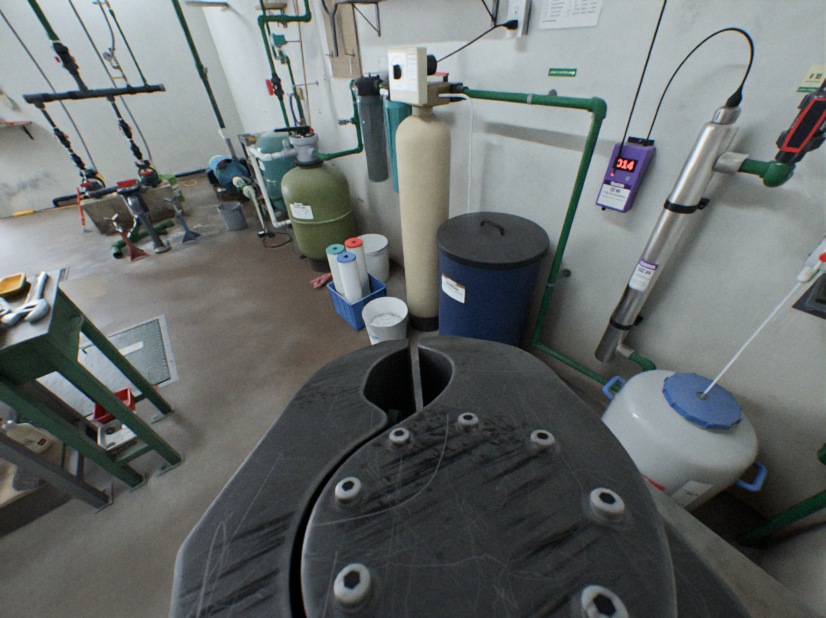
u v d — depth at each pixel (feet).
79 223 12.103
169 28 13.100
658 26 2.646
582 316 4.877
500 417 0.192
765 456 3.697
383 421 0.199
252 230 11.044
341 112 7.998
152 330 7.186
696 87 2.897
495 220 4.701
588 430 0.173
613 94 3.409
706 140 2.732
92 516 4.291
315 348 6.555
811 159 2.555
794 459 3.486
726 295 3.358
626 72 3.246
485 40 4.277
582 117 3.737
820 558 2.922
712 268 3.357
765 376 3.383
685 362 3.965
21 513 4.353
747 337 3.366
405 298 7.739
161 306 7.862
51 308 3.311
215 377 6.064
